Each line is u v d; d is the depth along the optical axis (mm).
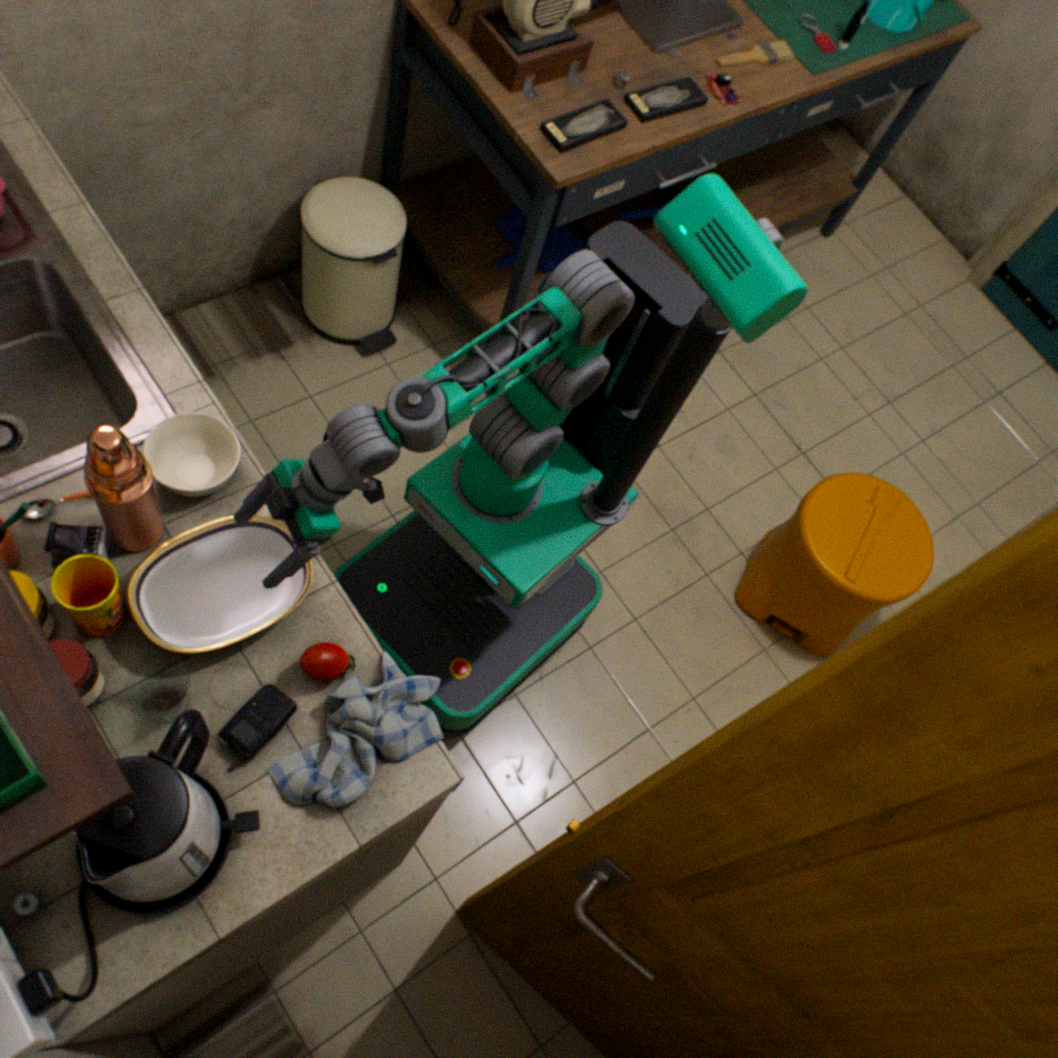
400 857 2034
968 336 3364
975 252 3484
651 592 2662
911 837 732
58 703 884
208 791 1337
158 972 1250
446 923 2190
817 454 2997
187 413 1515
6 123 1746
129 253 2409
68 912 1255
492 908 1883
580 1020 2047
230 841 1322
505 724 2412
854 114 3620
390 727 1395
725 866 1011
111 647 1406
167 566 1444
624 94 2231
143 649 1415
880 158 3088
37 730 870
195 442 1552
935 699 586
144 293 1664
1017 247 3281
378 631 2171
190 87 2113
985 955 763
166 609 1433
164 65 2031
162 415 1574
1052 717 531
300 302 2799
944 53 2682
